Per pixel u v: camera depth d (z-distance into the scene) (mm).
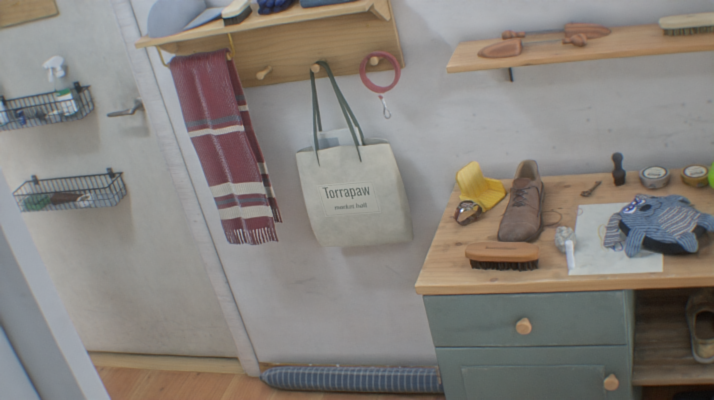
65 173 2879
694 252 1766
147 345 3216
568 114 2135
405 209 2335
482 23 2081
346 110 2333
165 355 3223
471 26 2095
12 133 2864
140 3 2352
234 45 2311
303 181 2387
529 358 1945
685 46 1777
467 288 1892
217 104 2278
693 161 2087
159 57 2273
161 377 3118
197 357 3163
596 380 1914
